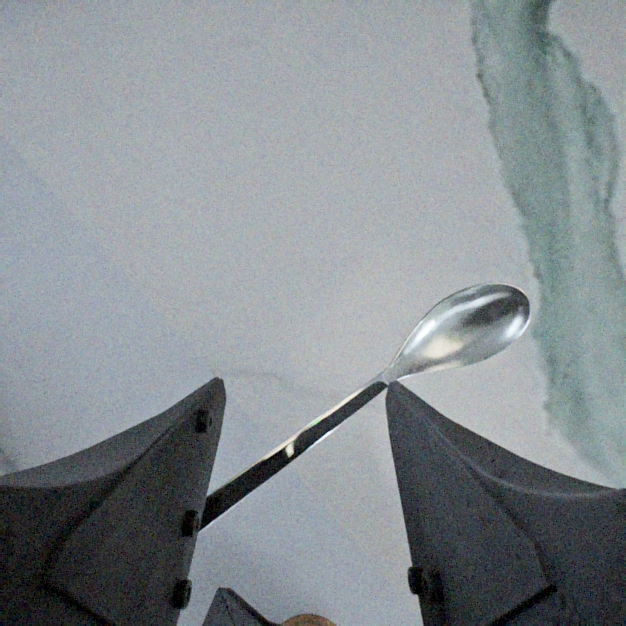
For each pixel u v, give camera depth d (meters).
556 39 0.435
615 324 0.375
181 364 0.389
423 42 0.443
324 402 0.374
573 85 0.424
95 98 0.448
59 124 0.444
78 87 0.452
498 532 0.071
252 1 0.464
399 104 0.430
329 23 0.453
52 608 0.060
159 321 0.398
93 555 0.067
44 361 0.396
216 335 0.391
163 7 0.467
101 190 0.427
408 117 0.427
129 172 0.429
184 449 0.108
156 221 0.417
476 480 0.079
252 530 0.357
